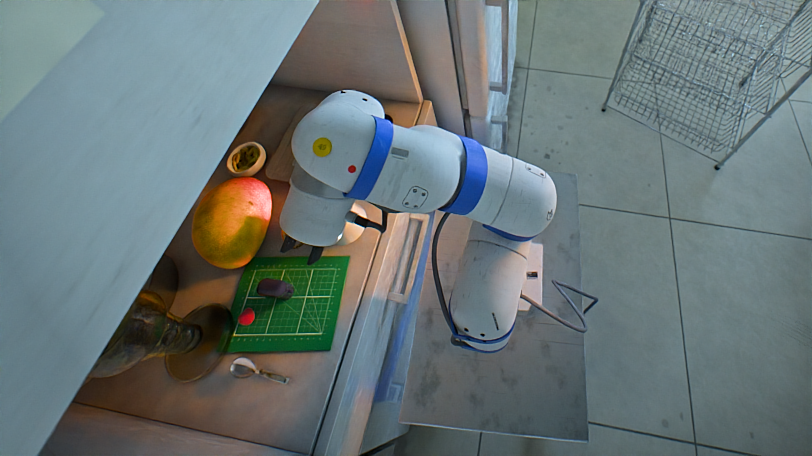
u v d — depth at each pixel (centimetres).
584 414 74.5
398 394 97.5
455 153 45.0
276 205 81.6
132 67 25.1
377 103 49.3
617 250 151.4
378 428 84.3
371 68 88.4
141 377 64.4
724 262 148.7
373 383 77.9
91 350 24.5
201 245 68.8
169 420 61.2
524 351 80.5
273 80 99.1
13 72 19.4
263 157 85.5
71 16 21.5
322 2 74.2
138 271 26.9
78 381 23.9
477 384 77.2
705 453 116.9
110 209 24.7
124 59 24.6
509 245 50.6
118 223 25.3
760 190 165.6
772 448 117.5
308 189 44.0
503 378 77.8
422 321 83.6
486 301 46.8
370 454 92.9
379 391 82.3
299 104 96.7
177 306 70.5
